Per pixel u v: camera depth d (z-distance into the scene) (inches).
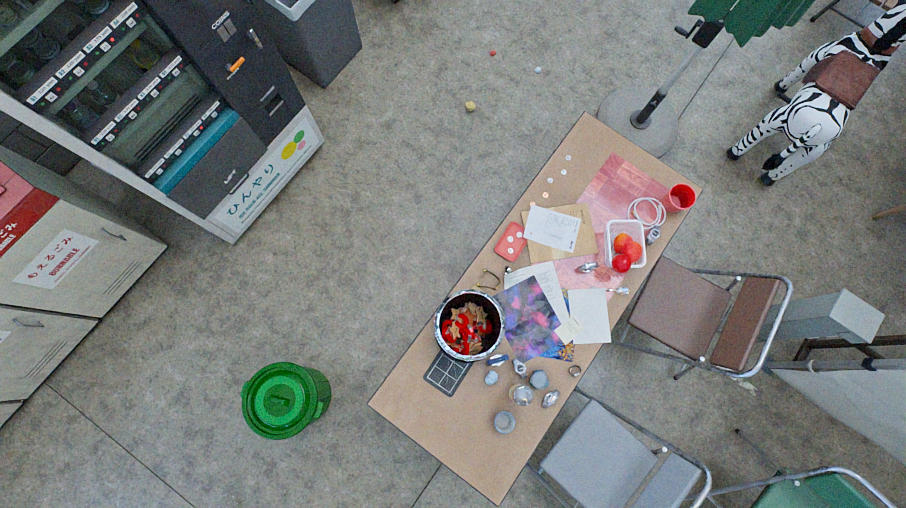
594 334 75.17
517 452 70.89
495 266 77.02
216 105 74.63
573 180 80.84
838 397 91.85
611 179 81.11
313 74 108.92
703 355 85.22
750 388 101.44
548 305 75.74
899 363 72.68
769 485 81.42
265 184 97.66
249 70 74.31
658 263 88.67
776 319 74.20
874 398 83.74
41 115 54.27
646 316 86.34
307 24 94.05
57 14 63.82
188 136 73.67
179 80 74.76
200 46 64.00
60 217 74.76
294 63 110.83
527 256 77.59
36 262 76.09
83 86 62.73
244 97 77.01
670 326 86.11
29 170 76.18
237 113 78.02
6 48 53.08
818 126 89.52
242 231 101.25
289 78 83.65
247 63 73.06
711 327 86.35
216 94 74.31
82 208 77.56
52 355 91.87
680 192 79.37
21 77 56.57
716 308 87.16
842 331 76.98
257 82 77.45
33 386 92.72
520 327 74.82
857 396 86.73
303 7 89.95
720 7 69.35
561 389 73.14
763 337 95.37
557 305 75.92
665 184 81.31
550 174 80.92
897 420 84.57
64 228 76.61
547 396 72.42
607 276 77.33
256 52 73.25
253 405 82.53
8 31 52.57
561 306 75.91
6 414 91.25
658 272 88.25
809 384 95.49
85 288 88.39
